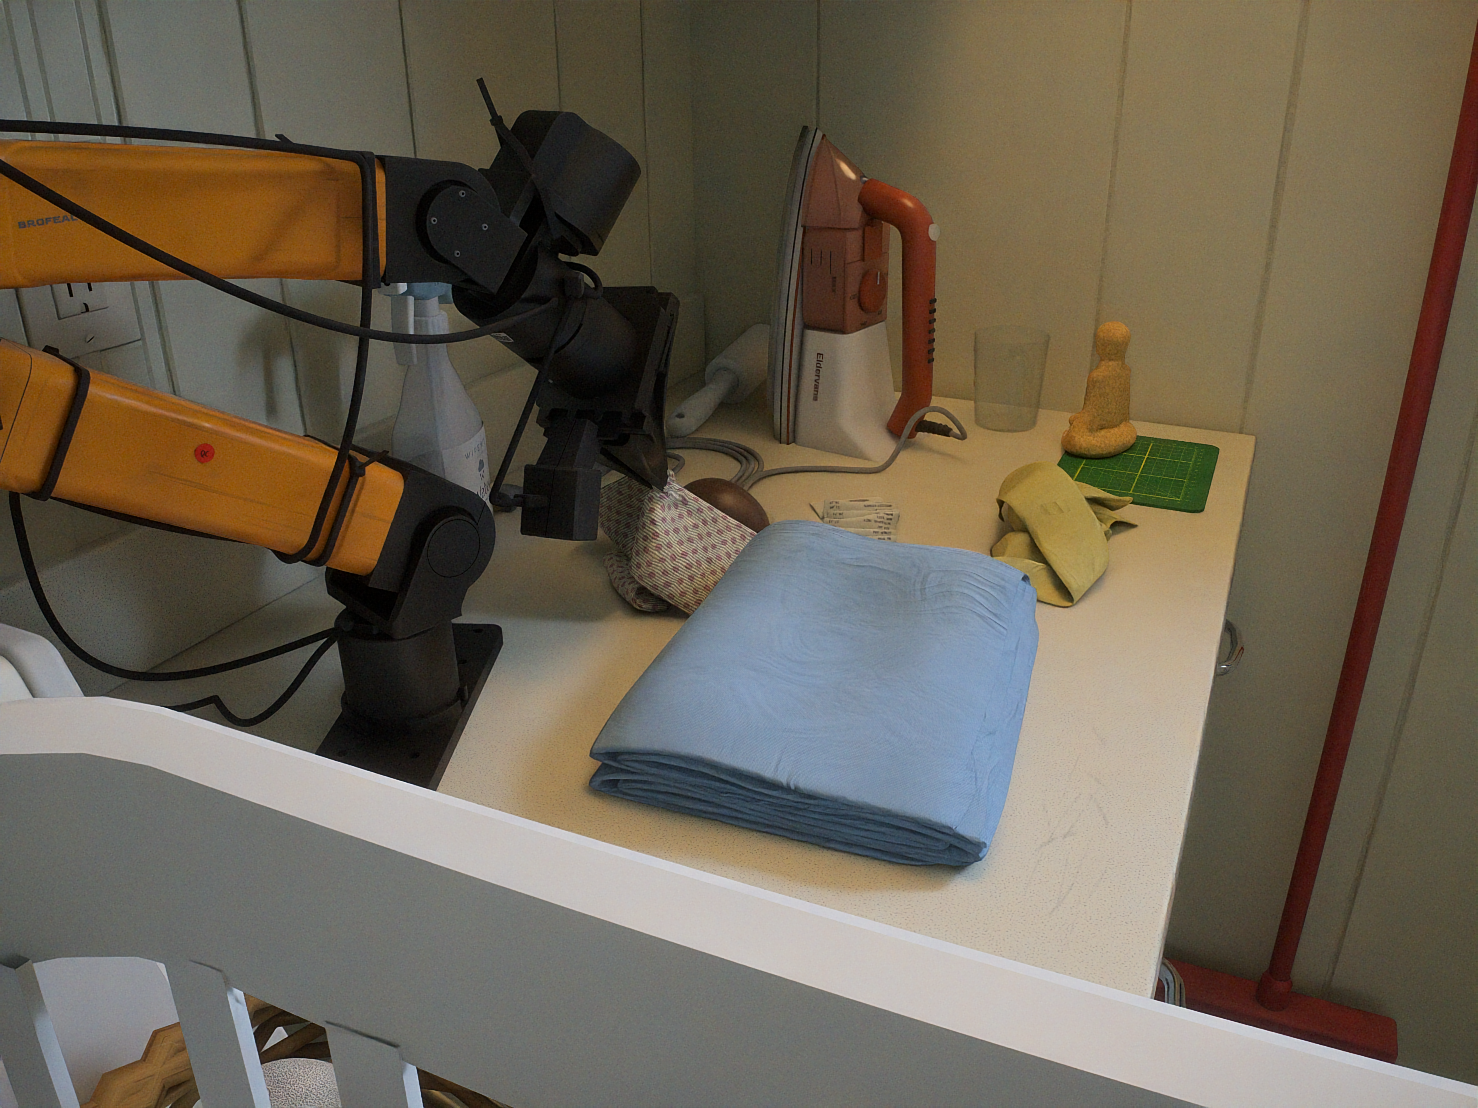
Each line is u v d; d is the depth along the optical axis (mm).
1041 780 598
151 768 166
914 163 1163
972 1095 122
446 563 597
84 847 174
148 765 166
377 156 567
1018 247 1150
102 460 477
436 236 542
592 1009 142
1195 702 666
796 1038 130
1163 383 1138
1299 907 1210
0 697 383
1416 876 1212
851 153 1187
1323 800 1155
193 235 478
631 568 769
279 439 536
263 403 777
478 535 606
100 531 678
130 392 482
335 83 785
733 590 702
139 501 493
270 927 165
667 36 1172
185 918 174
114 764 168
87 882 175
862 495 973
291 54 746
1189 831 1311
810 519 926
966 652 641
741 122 1225
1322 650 1168
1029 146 1109
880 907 512
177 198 469
